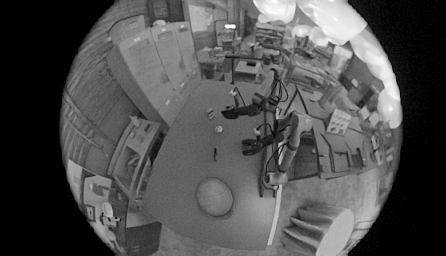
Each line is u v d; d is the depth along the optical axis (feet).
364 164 1.552
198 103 3.337
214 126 2.764
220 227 1.365
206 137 2.574
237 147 2.398
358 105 7.837
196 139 2.546
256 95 1.718
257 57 7.663
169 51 2.701
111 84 1.699
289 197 3.710
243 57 7.782
